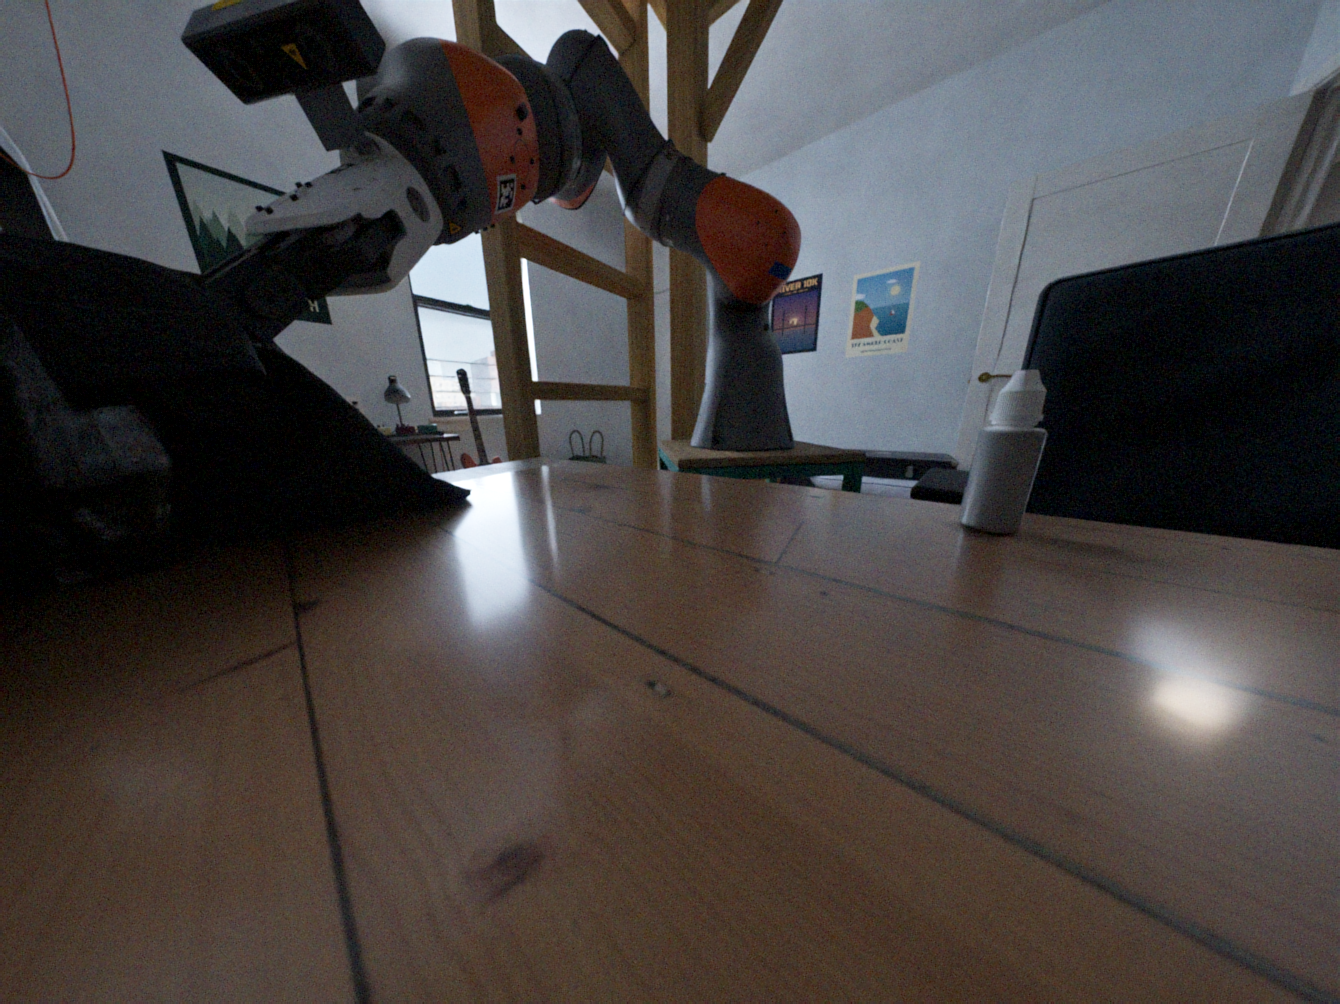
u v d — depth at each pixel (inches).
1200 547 5.21
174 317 5.25
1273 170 48.20
